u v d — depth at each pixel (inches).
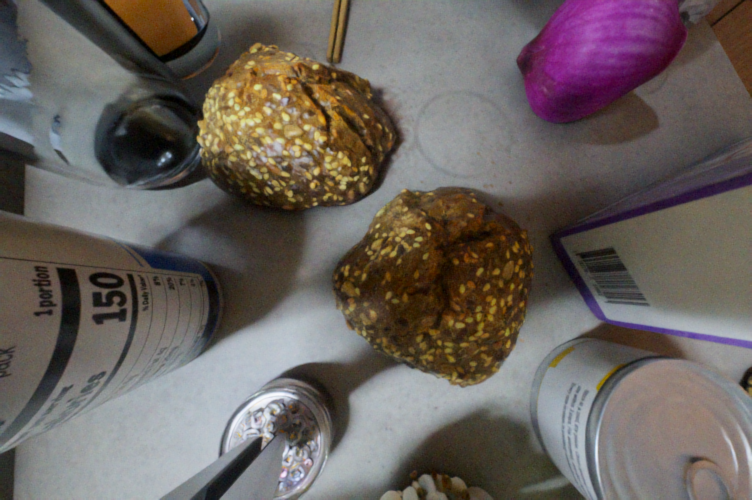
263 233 5.06
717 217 2.63
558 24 4.43
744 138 5.76
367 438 4.42
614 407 3.44
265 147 3.86
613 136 5.85
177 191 5.15
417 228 3.76
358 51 6.01
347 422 4.46
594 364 3.91
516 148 5.68
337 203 4.78
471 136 5.69
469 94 5.91
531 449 4.50
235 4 6.13
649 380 3.53
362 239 4.86
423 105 5.80
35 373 2.08
